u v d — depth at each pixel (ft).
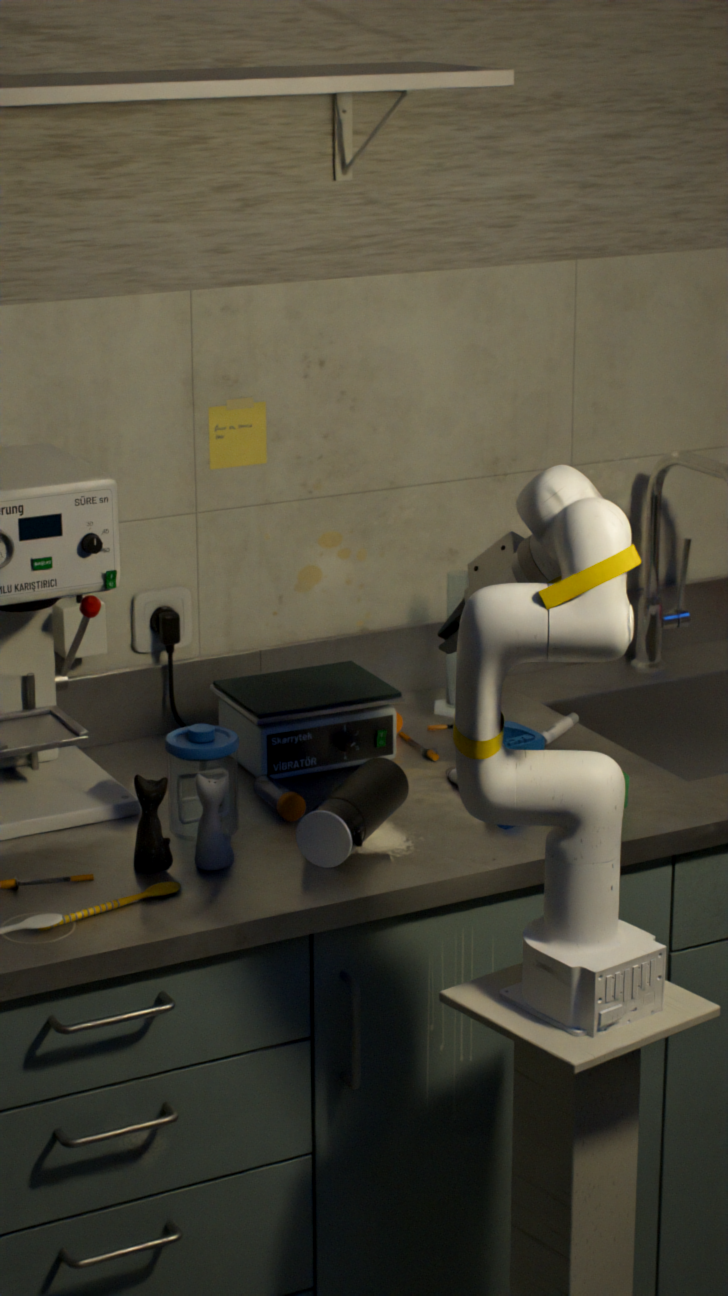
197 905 8.427
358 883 8.614
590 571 7.437
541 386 10.742
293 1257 8.853
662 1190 9.662
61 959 7.988
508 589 7.517
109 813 9.225
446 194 10.243
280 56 9.704
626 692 10.847
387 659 10.678
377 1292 9.092
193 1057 8.398
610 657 7.517
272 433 10.158
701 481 11.318
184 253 9.740
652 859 9.088
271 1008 8.500
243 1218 8.695
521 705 10.599
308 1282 8.920
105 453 9.815
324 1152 8.789
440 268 10.328
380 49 9.908
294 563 10.383
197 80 8.740
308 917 8.405
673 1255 9.790
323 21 9.752
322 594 10.494
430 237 10.263
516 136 10.329
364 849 8.930
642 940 8.021
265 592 10.354
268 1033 8.523
